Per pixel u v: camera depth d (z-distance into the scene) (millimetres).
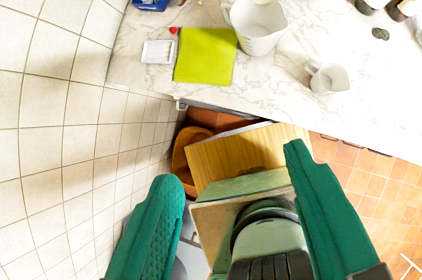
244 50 433
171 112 1200
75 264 570
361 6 350
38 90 354
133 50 545
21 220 339
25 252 337
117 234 885
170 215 95
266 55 442
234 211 325
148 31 526
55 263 461
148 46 525
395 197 1050
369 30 355
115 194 812
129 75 555
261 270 176
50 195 449
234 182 430
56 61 381
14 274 274
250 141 542
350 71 386
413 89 330
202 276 870
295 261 171
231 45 455
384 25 337
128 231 75
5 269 246
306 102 426
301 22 408
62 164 487
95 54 506
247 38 334
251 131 539
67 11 349
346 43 381
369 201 1125
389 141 368
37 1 256
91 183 638
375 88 370
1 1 169
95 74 535
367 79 374
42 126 392
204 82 486
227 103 480
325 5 382
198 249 857
